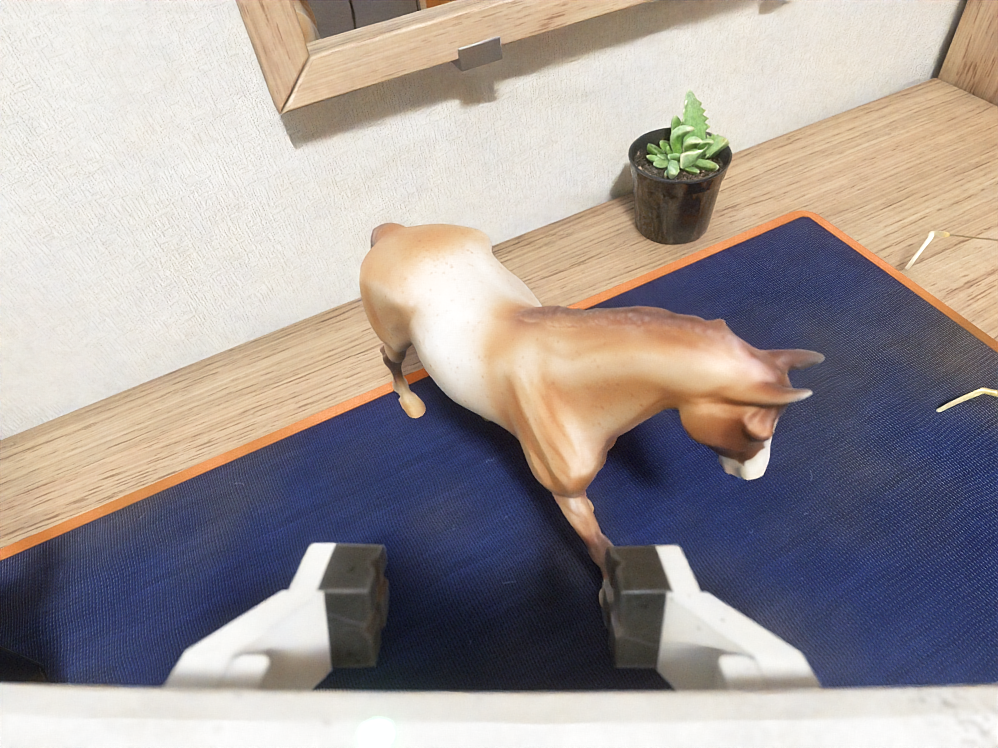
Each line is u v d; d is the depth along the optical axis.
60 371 0.376
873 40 0.498
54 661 0.280
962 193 0.439
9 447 0.369
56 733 0.075
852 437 0.317
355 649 0.120
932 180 0.451
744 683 0.094
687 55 0.429
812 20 0.457
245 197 0.358
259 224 0.373
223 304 0.397
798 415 0.329
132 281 0.360
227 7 0.293
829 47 0.482
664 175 0.408
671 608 0.115
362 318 0.411
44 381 0.375
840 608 0.265
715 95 0.464
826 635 0.259
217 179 0.344
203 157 0.333
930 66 0.551
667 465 0.317
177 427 0.367
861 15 0.475
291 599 0.112
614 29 0.392
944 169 0.459
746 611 0.268
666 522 0.297
